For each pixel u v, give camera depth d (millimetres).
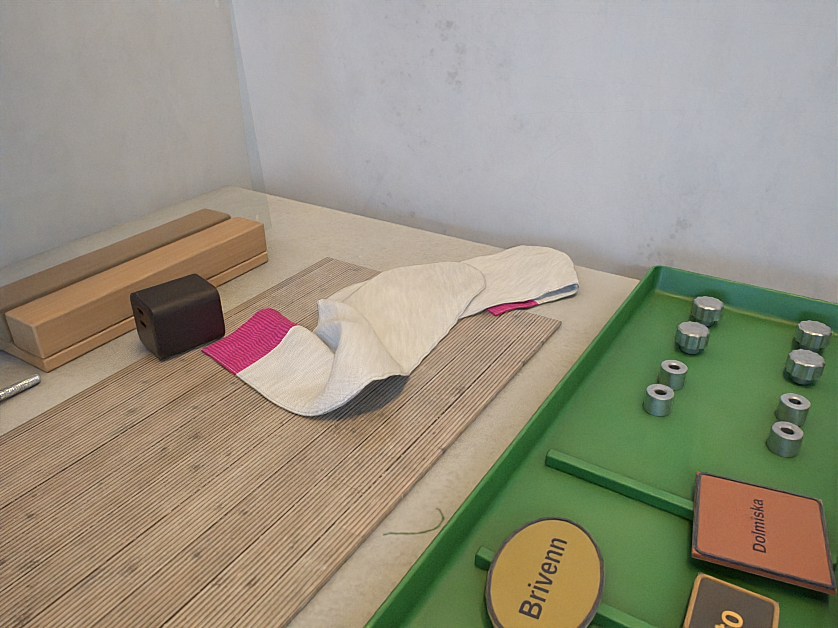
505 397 408
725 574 289
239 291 532
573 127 577
